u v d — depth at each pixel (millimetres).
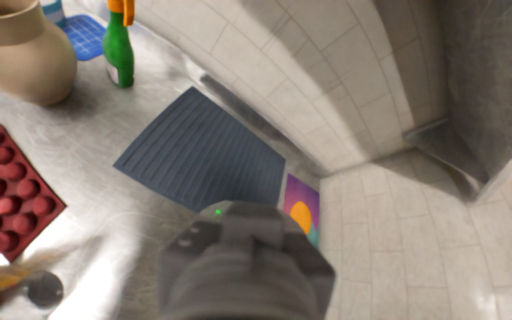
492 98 104
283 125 480
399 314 210
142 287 164
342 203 535
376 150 462
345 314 301
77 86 177
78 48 180
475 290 121
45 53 86
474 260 150
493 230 141
